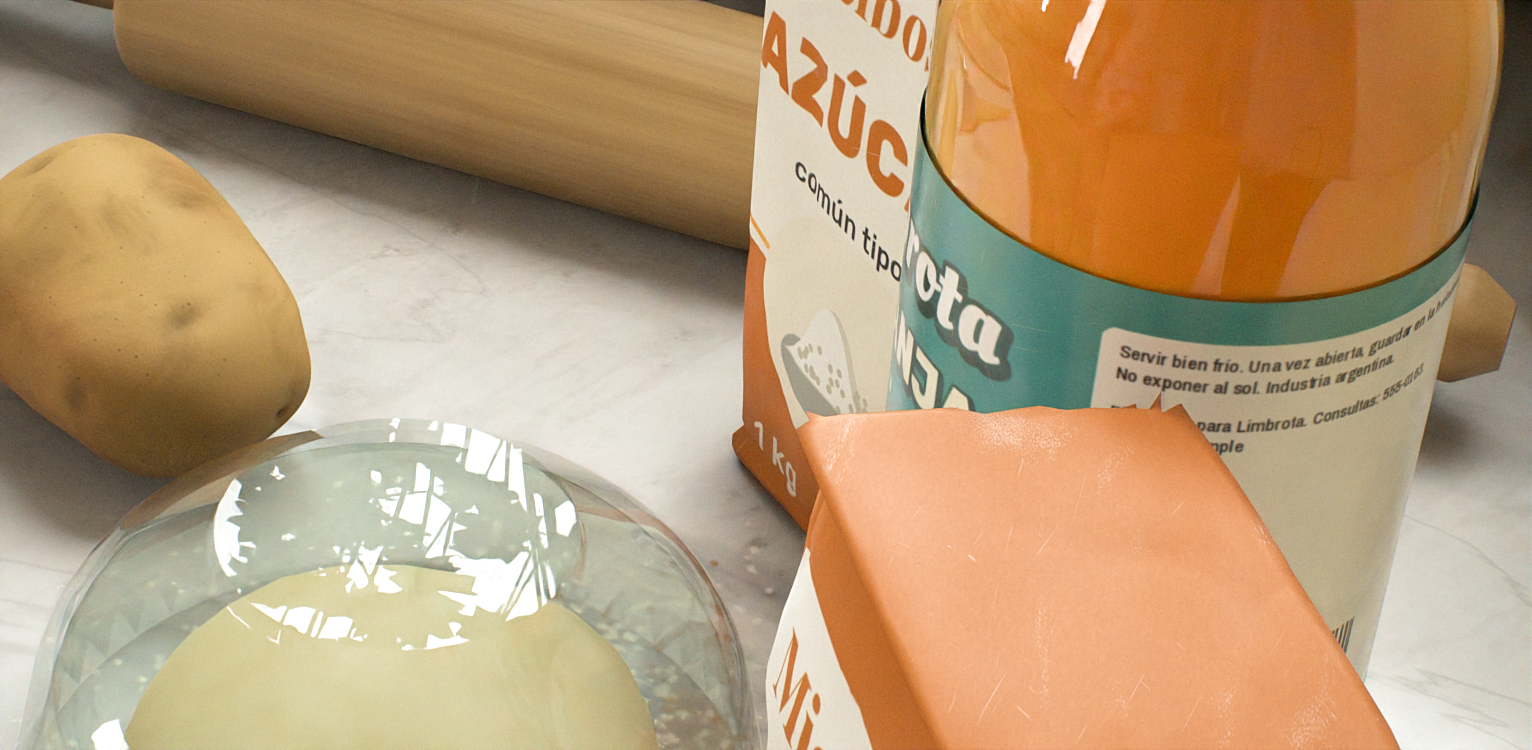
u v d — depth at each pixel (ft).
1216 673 1.412
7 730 2.184
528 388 2.532
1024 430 1.544
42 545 2.337
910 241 1.797
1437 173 1.665
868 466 1.506
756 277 2.361
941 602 1.430
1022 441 1.534
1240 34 1.594
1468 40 1.647
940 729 1.377
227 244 2.379
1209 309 1.661
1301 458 1.728
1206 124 1.608
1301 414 1.709
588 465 2.461
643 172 2.622
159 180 2.405
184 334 2.317
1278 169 1.618
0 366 2.382
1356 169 1.629
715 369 2.571
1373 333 1.699
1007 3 1.651
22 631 2.263
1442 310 1.749
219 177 2.729
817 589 1.564
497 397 2.519
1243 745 1.378
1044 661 1.406
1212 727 1.384
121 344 2.306
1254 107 1.603
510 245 2.684
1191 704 1.393
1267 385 1.691
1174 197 1.631
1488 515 2.502
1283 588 1.474
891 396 1.861
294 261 2.641
